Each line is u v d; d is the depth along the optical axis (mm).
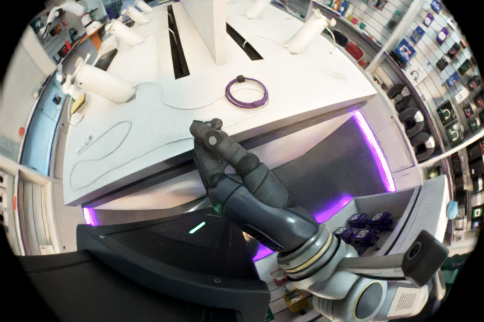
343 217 927
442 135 412
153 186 314
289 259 93
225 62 301
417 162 734
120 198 287
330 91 305
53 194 413
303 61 340
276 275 678
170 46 331
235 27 393
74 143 205
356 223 797
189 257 94
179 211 988
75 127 220
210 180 114
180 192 510
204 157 124
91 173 190
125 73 289
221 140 113
